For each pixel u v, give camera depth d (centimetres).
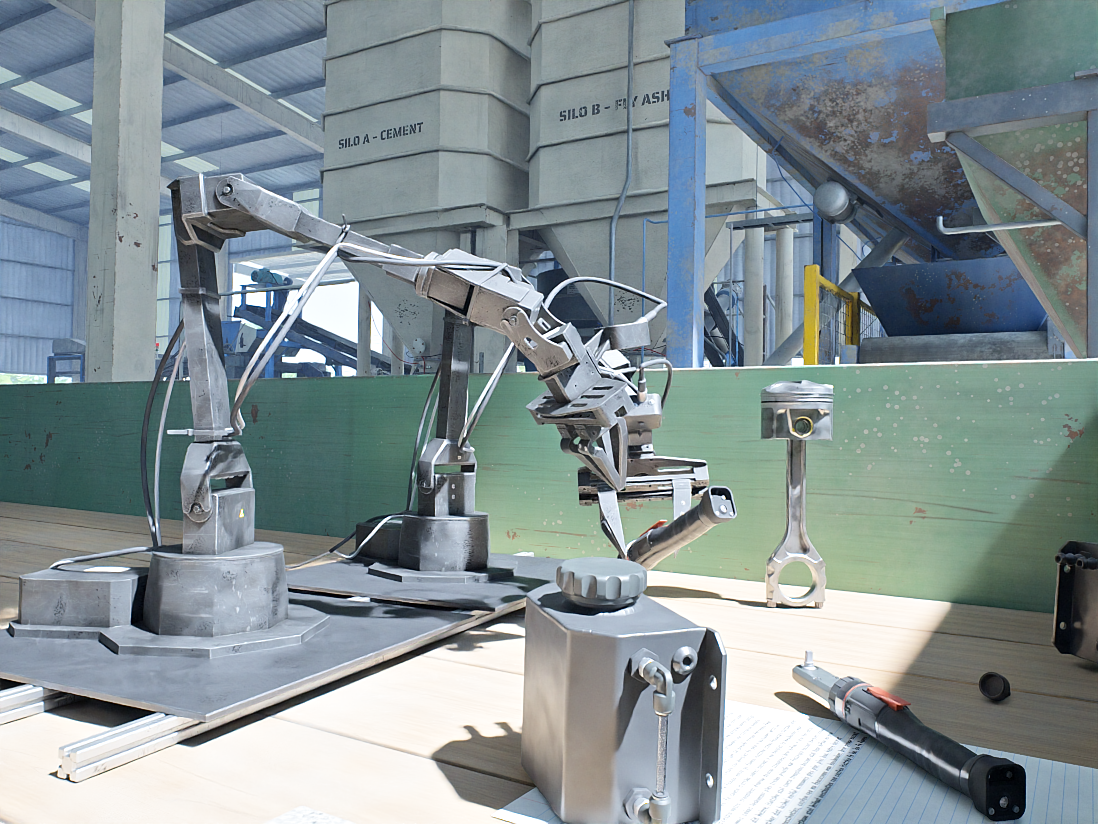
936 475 124.0
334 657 78.0
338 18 1159.0
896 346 352.8
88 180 2580.2
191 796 54.9
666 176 962.5
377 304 1183.2
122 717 69.4
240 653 78.8
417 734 66.6
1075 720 72.3
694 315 357.8
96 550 158.6
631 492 101.8
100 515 217.4
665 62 967.0
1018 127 167.6
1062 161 169.9
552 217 1042.8
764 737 66.8
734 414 139.6
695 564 142.3
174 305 2817.6
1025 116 163.3
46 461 240.3
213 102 2038.5
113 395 225.3
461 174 1070.6
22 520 204.0
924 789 57.5
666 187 957.1
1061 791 57.5
